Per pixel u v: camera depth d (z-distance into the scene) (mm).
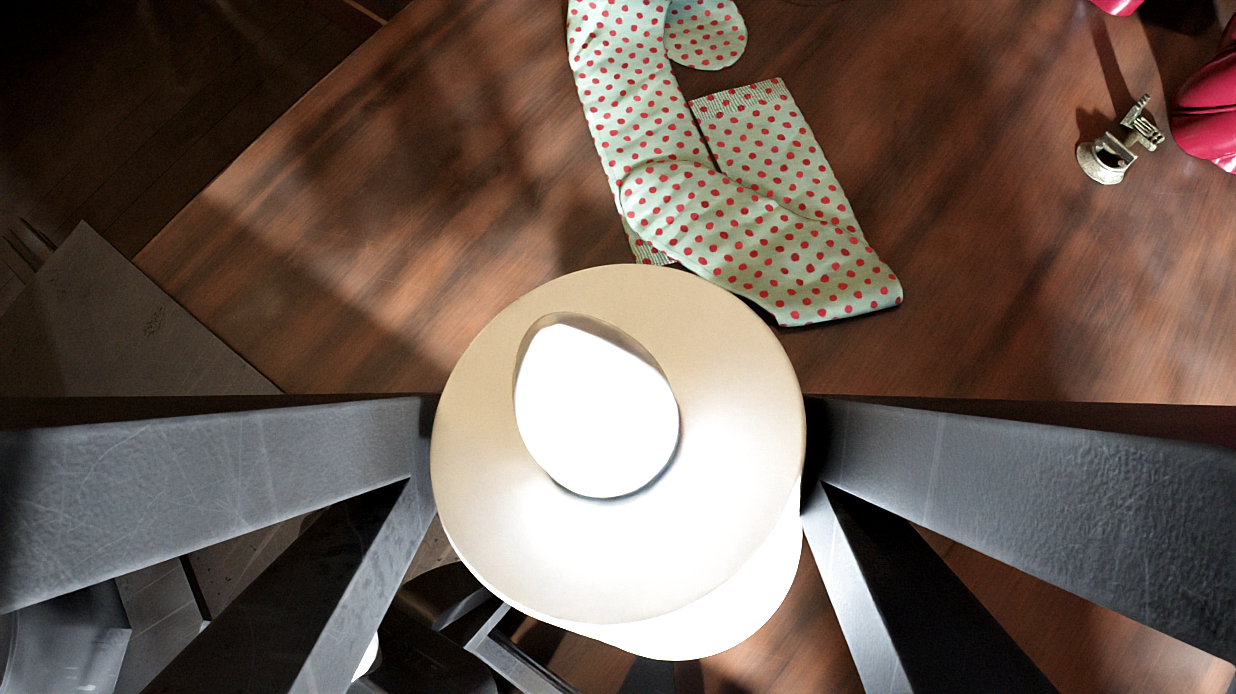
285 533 356
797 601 358
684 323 88
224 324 447
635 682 245
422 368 424
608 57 496
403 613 166
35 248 450
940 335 404
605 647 358
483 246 451
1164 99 453
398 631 160
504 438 86
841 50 487
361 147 490
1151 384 381
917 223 432
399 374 423
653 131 470
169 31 1645
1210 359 382
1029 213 428
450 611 259
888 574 70
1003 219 428
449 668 153
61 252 438
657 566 76
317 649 65
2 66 1689
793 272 416
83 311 419
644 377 70
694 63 489
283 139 500
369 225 465
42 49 1690
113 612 328
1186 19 480
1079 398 382
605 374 64
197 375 394
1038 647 337
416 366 424
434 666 152
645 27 500
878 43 487
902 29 490
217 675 61
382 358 428
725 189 446
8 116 1607
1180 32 475
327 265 456
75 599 307
